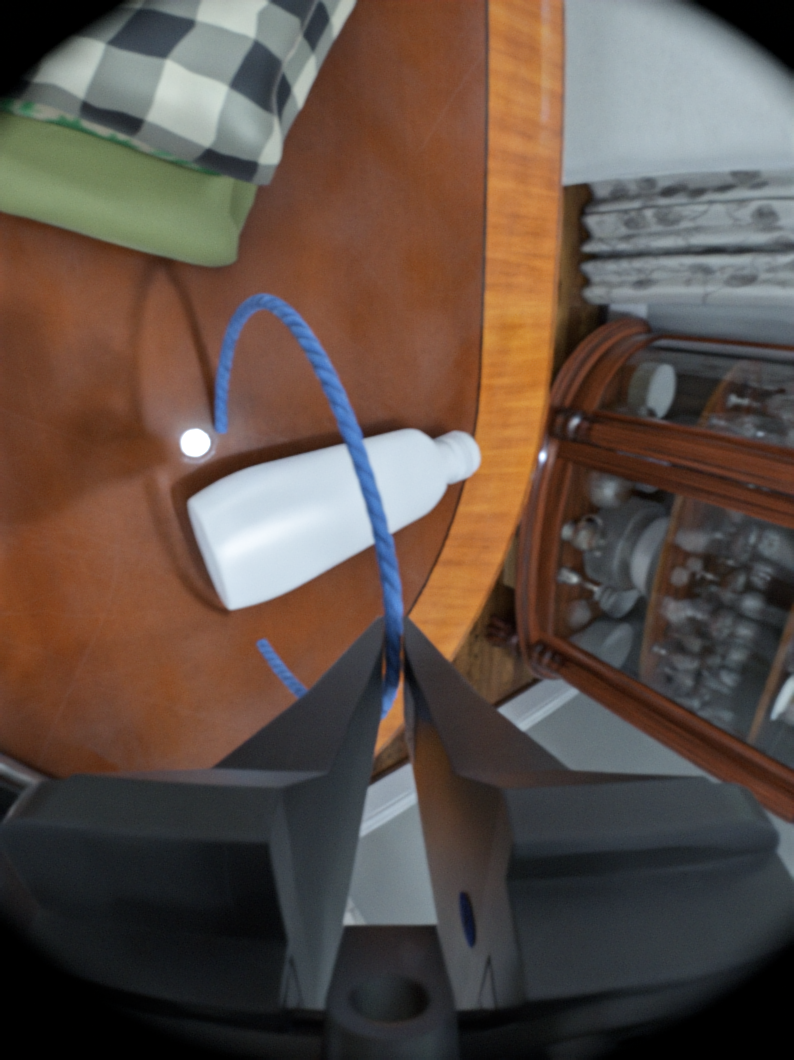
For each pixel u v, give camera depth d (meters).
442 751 0.073
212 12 0.107
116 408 0.170
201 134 0.117
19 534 0.162
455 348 0.252
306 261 0.195
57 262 0.146
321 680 0.091
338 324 0.211
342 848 0.077
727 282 1.103
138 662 0.202
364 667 0.096
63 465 0.165
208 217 0.152
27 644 0.173
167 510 0.192
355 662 0.098
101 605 0.186
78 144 0.128
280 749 0.071
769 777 1.000
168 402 0.180
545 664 1.459
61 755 0.191
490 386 0.274
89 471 0.171
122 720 0.204
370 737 0.099
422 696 0.088
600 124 0.378
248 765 0.067
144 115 0.111
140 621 0.197
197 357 0.182
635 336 1.307
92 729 0.197
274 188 0.179
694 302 1.200
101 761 0.203
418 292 0.229
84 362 0.160
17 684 0.174
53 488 0.165
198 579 0.207
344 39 0.173
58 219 0.132
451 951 0.071
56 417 0.160
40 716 0.182
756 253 1.030
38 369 0.152
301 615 0.244
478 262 0.244
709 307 1.271
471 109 0.215
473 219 0.235
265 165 0.130
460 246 0.235
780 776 0.973
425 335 0.239
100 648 0.190
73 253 0.148
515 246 0.255
